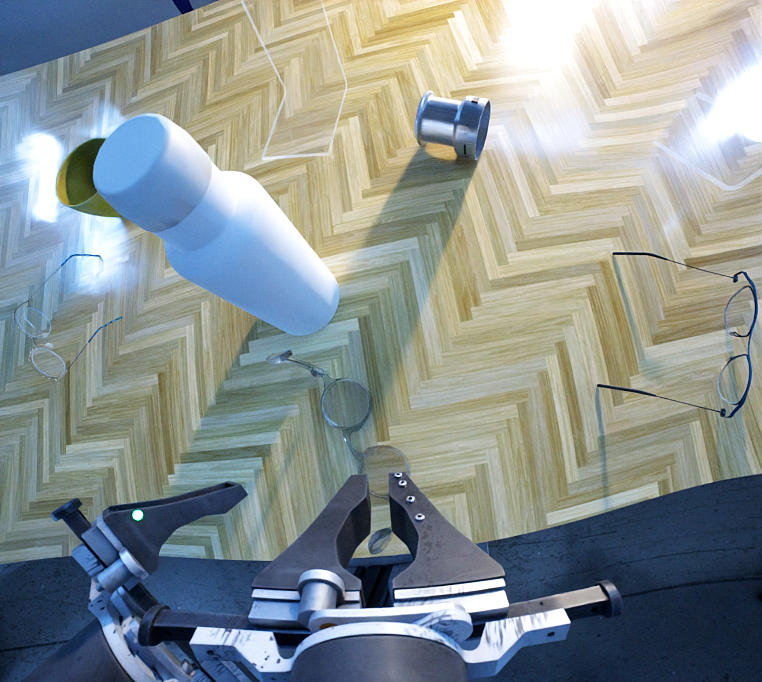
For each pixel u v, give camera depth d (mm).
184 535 323
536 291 311
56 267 418
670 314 287
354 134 369
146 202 126
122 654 132
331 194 358
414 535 146
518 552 912
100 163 125
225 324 352
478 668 88
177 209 139
